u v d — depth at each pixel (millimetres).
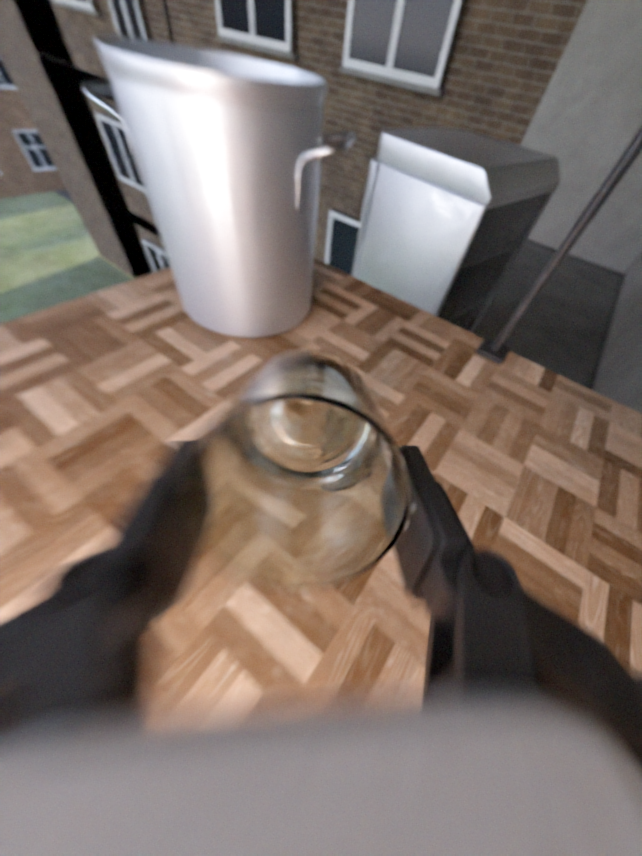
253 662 285
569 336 2339
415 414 506
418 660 301
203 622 299
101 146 8006
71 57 6721
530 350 2153
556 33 2767
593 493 452
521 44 2919
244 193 389
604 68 2566
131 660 65
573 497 443
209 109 325
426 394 539
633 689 56
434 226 1265
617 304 2720
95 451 395
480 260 1410
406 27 3237
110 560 66
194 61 453
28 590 297
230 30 4300
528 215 1445
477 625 56
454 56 3226
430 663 69
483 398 551
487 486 436
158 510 70
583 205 3107
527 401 561
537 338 2264
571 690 57
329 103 4191
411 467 90
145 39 5205
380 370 564
